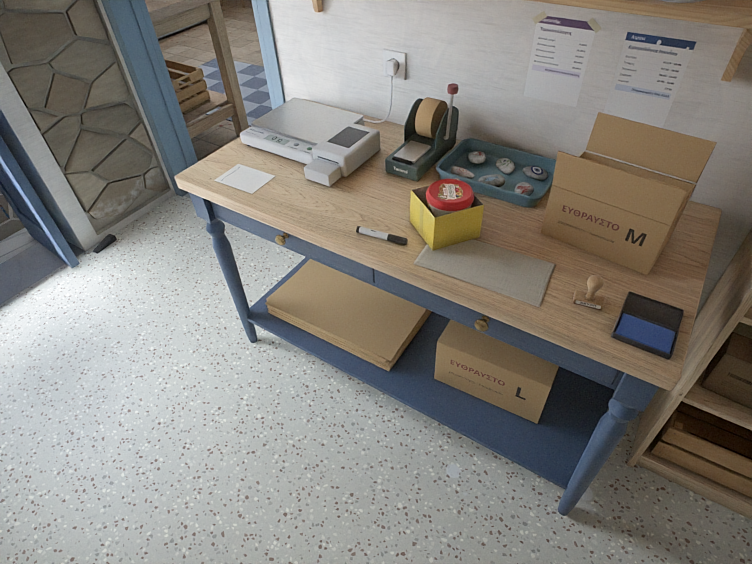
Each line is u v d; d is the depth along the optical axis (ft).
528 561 4.644
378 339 5.679
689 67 3.719
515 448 4.902
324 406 5.919
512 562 4.643
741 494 4.738
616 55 3.935
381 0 4.741
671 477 5.098
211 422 5.816
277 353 6.519
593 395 5.304
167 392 6.139
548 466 4.759
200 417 5.869
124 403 6.045
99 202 8.119
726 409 4.211
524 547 4.732
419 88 5.102
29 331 6.951
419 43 4.797
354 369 5.655
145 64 7.727
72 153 7.505
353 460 5.419
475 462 5.355
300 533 4.893
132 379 6.299
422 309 5.991
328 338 5.906
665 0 2.980
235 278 5.790
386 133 5.314
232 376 6.279
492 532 4.838
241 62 14.038
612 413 3.579
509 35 4.291
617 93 4.099
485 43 4.447
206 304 7.213
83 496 5.234
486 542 4.775
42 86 6.802
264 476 5.323
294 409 5.904
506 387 4.959
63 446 5.659
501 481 5.197
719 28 3.482
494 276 3.659
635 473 5.209
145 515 5.070
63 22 6.734
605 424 3.723
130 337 6.807
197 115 9.909
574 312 3.386
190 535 4.915
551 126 4.581
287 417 5.829
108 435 5.740
